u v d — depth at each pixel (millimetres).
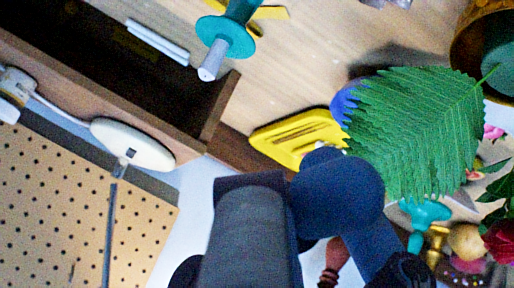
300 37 485
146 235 699
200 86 704
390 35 422
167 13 545
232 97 695
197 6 507
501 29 296
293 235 89
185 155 592
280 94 624
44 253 625
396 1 357
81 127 705
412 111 309
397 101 312
